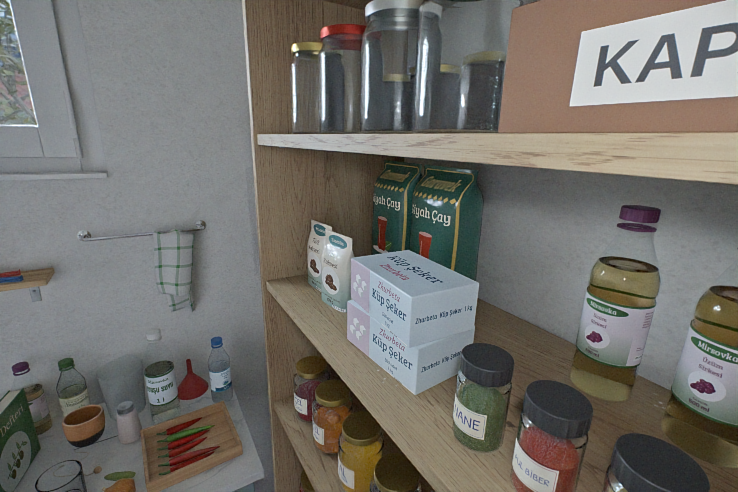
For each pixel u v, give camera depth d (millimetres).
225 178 1170
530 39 204
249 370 1388
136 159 1034
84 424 948
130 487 814
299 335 801
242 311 1314
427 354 402
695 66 149
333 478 629
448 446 341
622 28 168
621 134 159
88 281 1048
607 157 165
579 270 520
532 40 204
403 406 391
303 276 753
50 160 961
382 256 503
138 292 1122
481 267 677
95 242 1033
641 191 442
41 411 1006
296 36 642
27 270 970
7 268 948
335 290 602
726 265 385
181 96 1052
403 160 828
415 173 673
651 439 238
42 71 896
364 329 476
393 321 412
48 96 913
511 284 624
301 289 688
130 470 917
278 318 763
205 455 945
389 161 746
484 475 312
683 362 337
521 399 406
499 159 215
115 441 1002
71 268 1019
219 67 1084
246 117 1157
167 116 1047
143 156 1041
